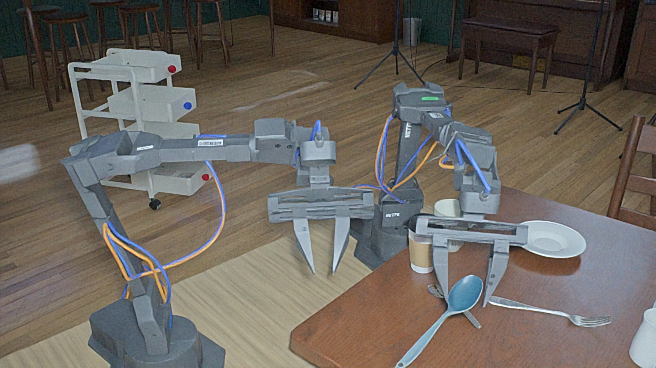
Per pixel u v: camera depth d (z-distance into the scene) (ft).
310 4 23.095
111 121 13.509
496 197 2.301
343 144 12.180
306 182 2.801
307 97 15.155
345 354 2.981
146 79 8.676
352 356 2.967
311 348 3.028
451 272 3.643
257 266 4.409
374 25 20.442
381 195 4.318
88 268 8.035
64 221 9.235
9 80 16.710
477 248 3.896
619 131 12.823
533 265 3.711
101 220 2.821
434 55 19.344
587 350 3.002
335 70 17.621
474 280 2.667
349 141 12.333
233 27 23.881
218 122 13.427
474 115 13.825
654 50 14.715
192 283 4.213
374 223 4.459
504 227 2.620
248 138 2.838
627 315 3.257
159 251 8.425
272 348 3.593
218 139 2.866
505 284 3.526
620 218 5.308
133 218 9.316
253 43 21.098
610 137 12.495
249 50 20.082
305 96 15.235
